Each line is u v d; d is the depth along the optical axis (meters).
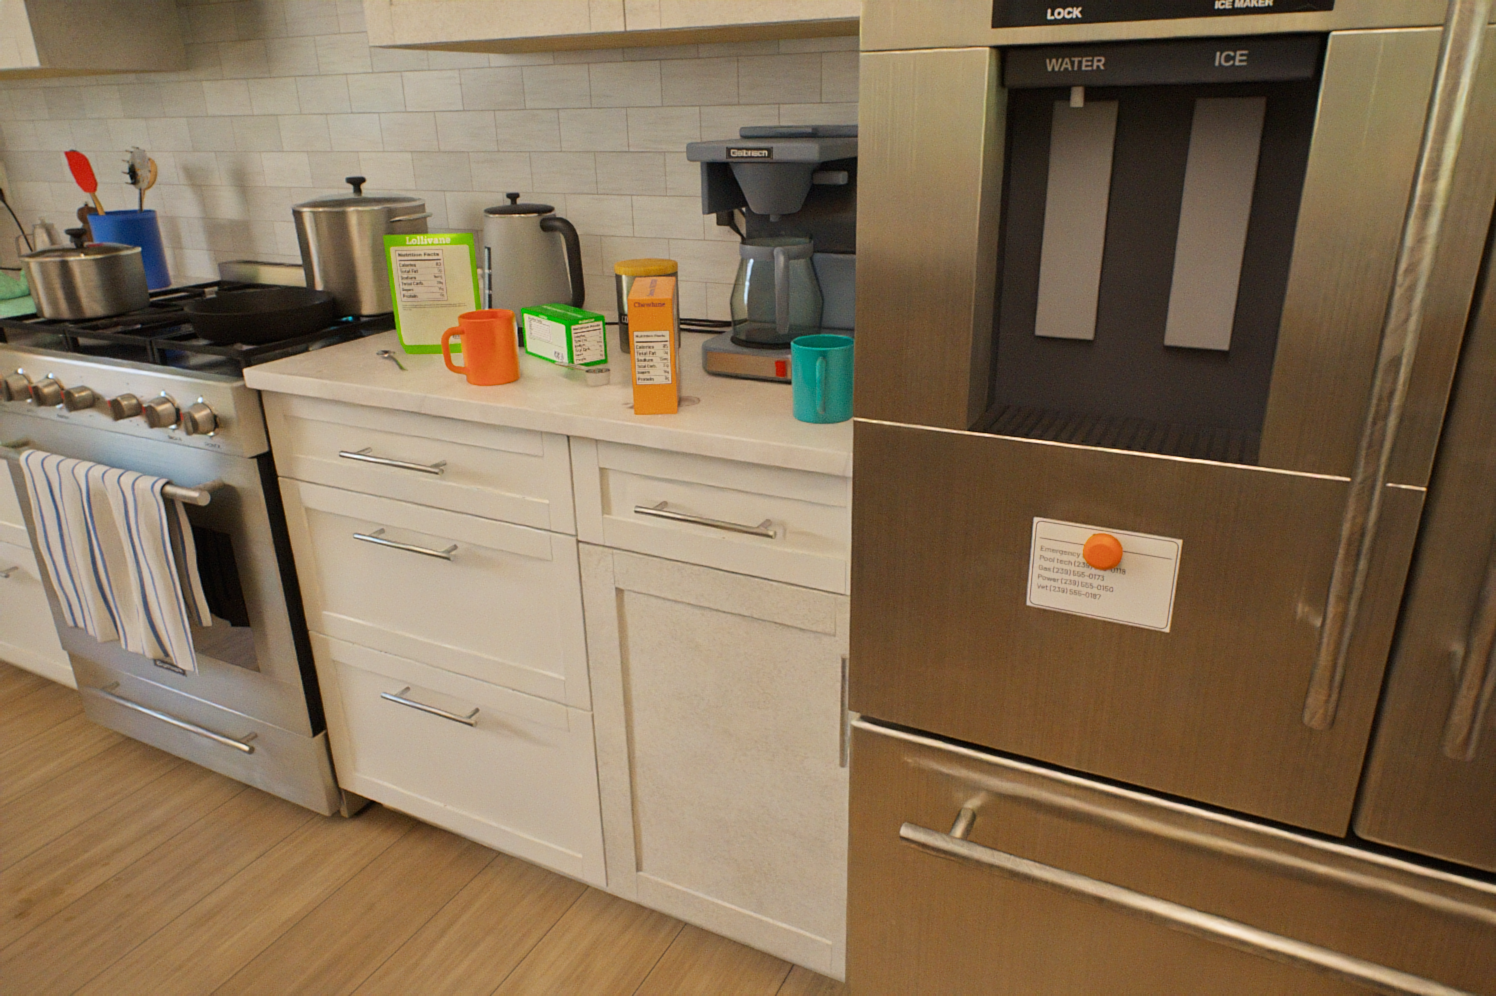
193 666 1.795
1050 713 0.943
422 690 1.703
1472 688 0.712
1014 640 0.935
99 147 2.529
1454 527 0.742
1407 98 0.672
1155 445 0.845
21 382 1.835
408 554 1.605
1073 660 0.915
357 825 1.970
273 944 1.692
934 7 0.788
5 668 2.562
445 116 2.013
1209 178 0.818
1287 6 0.685
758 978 1.605
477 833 1.754
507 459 1.440
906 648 0.991
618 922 1.722
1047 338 0.929
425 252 1.612
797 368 1.247
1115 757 0.927
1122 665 0.895
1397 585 0.772
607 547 1.405
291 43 2.133
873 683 1.023
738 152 1.356
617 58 1.800
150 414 1.652
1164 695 0.886
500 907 1.760
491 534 1.496
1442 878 0.830
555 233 1.697
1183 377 0.887
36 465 1.811
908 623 0.981
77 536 1.815
